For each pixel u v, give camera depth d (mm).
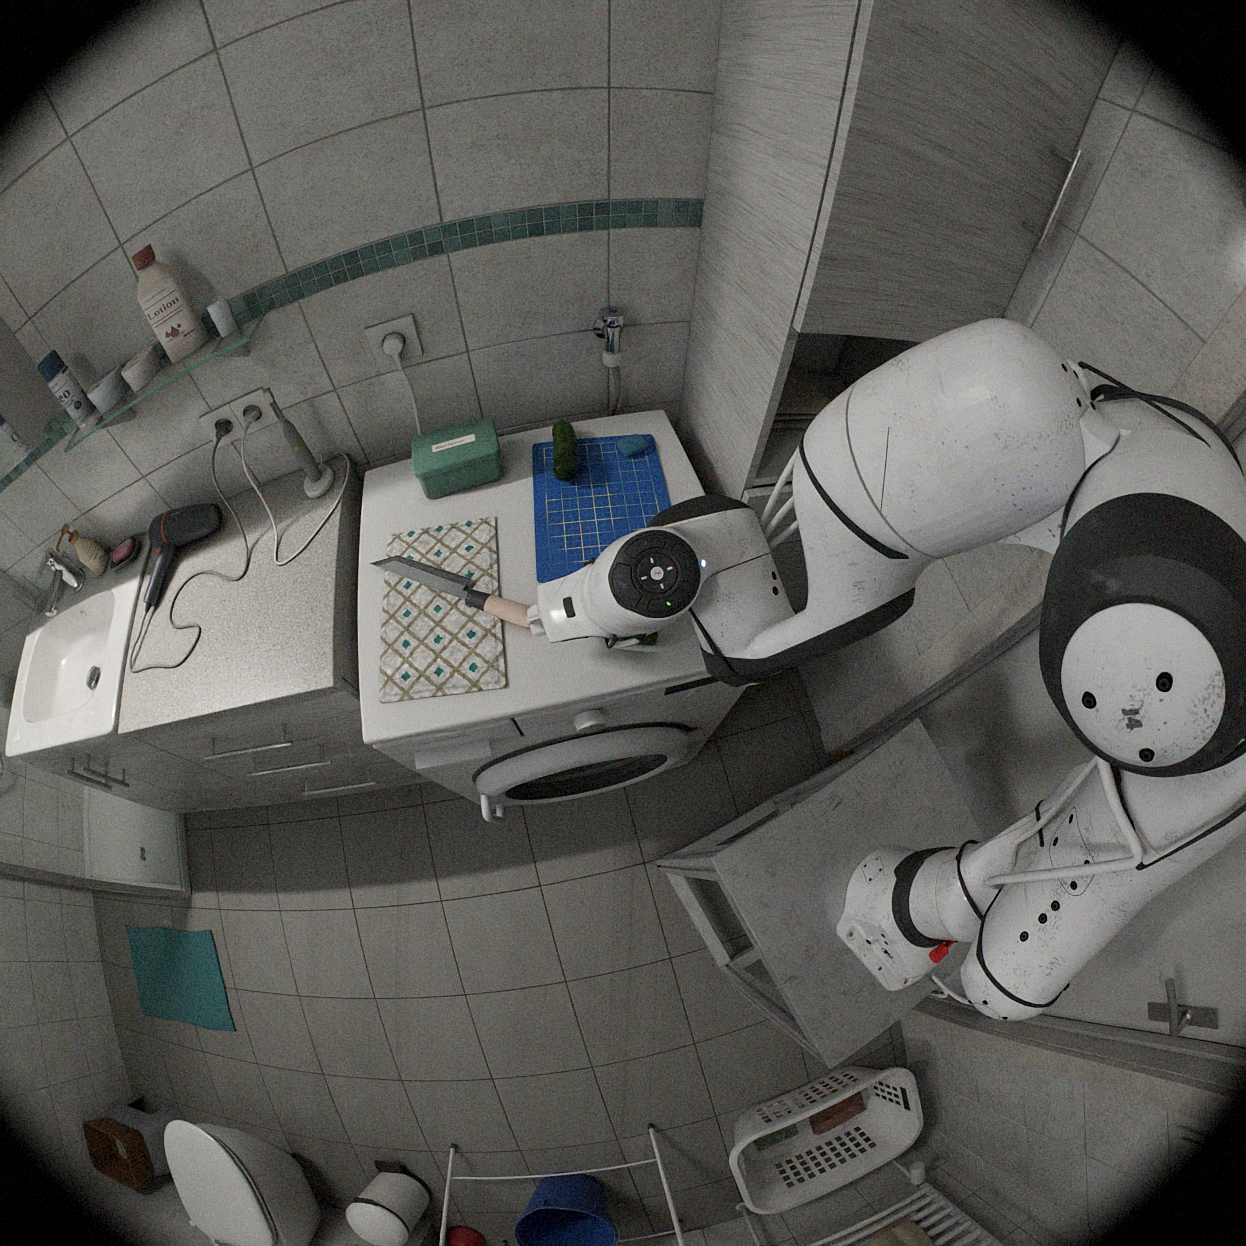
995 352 134
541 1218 684
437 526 794
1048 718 671
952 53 150
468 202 520
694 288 745
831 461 233
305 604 724
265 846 1299
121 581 741
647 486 830
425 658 691
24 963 545
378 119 350
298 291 548
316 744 887
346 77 271
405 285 617
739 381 709
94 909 1040
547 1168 848
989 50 132
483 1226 690
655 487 829
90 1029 672
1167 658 75
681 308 786
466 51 292
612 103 412
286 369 663
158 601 730
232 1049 916
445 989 1144
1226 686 58
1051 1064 415
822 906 558
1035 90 152
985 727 859
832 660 1360
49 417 409
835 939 535
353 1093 926
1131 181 160
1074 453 128
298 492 835
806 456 257
